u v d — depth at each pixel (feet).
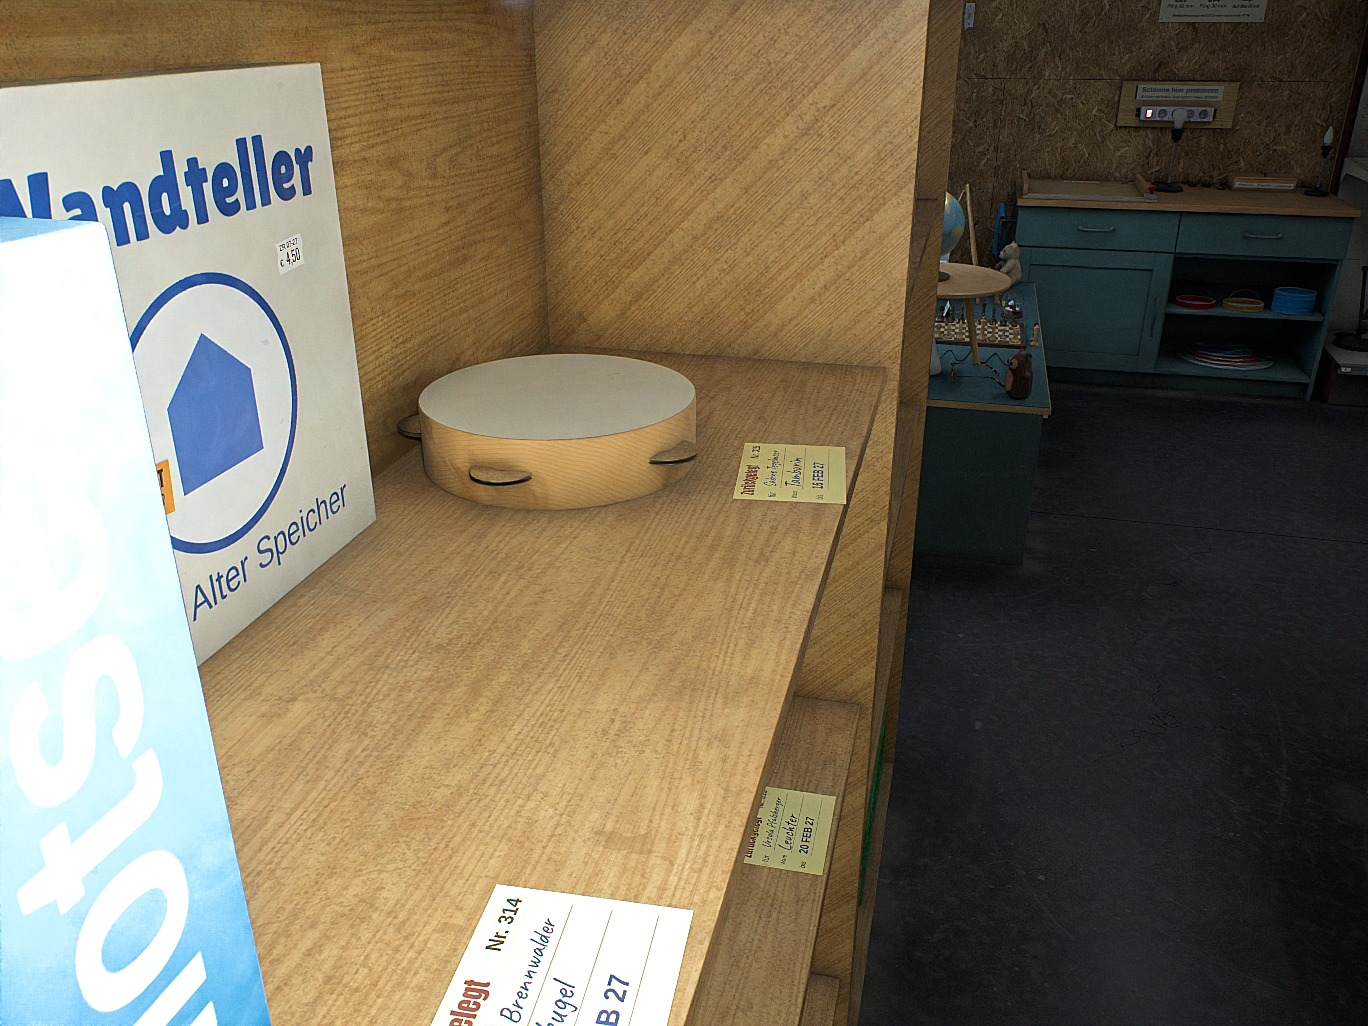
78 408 0.491
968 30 16.731
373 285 2.481
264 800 1.517
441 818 1.482
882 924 6.790
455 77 2.761
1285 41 15.783
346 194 2.338
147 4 1.736
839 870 4.123
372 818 1.482
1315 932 6.717
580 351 3.494
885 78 3.019
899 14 2.949
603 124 3.258
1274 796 7.873
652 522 2.331
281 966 1.254
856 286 3.260
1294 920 6.806
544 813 1.490
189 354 1.724
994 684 9.188
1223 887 7.063
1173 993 6.307
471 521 2.339
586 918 1.316
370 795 1.525
